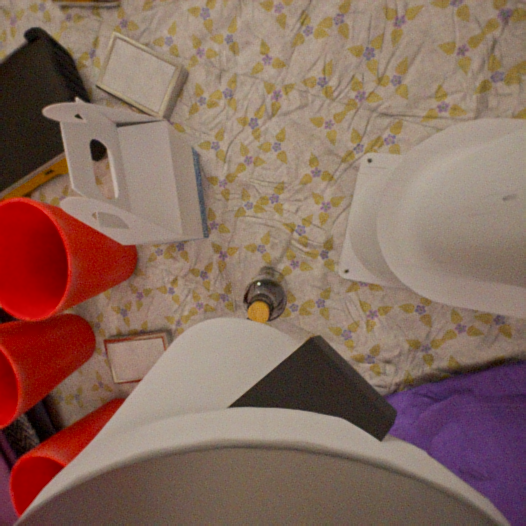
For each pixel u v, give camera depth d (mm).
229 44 228
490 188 88
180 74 227
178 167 193
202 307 261
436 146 139
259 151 231
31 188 265
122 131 166
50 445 212
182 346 55
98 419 251
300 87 218
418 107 203
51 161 236
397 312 224
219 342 54
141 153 172
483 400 196
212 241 250
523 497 170
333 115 215
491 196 87
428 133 203
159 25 237
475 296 143
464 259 111
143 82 233
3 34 271
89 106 127
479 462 183
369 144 213
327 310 236
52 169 248
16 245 211
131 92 237
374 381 235
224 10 225
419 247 141
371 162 210
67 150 124
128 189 169
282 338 65
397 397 220
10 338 209
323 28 209
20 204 181
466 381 206
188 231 199
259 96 225
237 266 248
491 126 133
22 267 216
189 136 243
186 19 231
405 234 146
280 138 226
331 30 208
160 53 227
